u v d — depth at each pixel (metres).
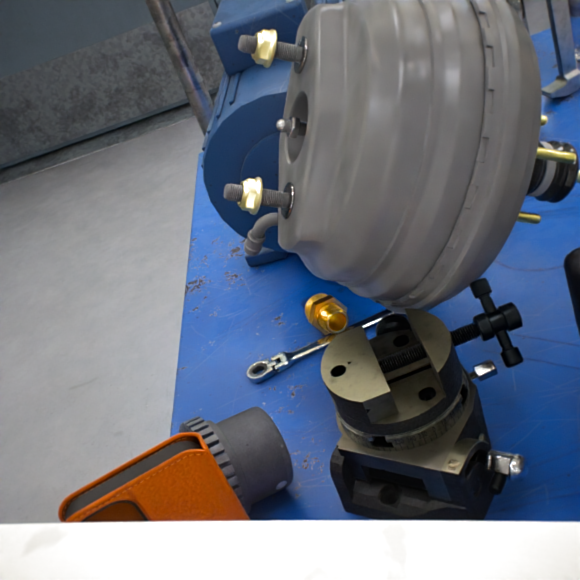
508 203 0.484
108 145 3.292
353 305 0.713
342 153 0.503
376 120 0.471
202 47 3.205
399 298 0.543
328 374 0.517
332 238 0.509
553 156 0.555
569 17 0.825
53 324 2.391
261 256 0.804
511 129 0.465
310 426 0.620
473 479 0.494
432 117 0.467
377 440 0.514
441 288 0.512
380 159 0.471
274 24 0.701
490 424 0.564
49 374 2.202
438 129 0.468
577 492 0.503
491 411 0.572
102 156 3.234
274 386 0.668
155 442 1.852
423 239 0.487
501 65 0.473
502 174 0.468
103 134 3.401
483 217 0.476
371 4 0.503
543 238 0.696
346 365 0.517
